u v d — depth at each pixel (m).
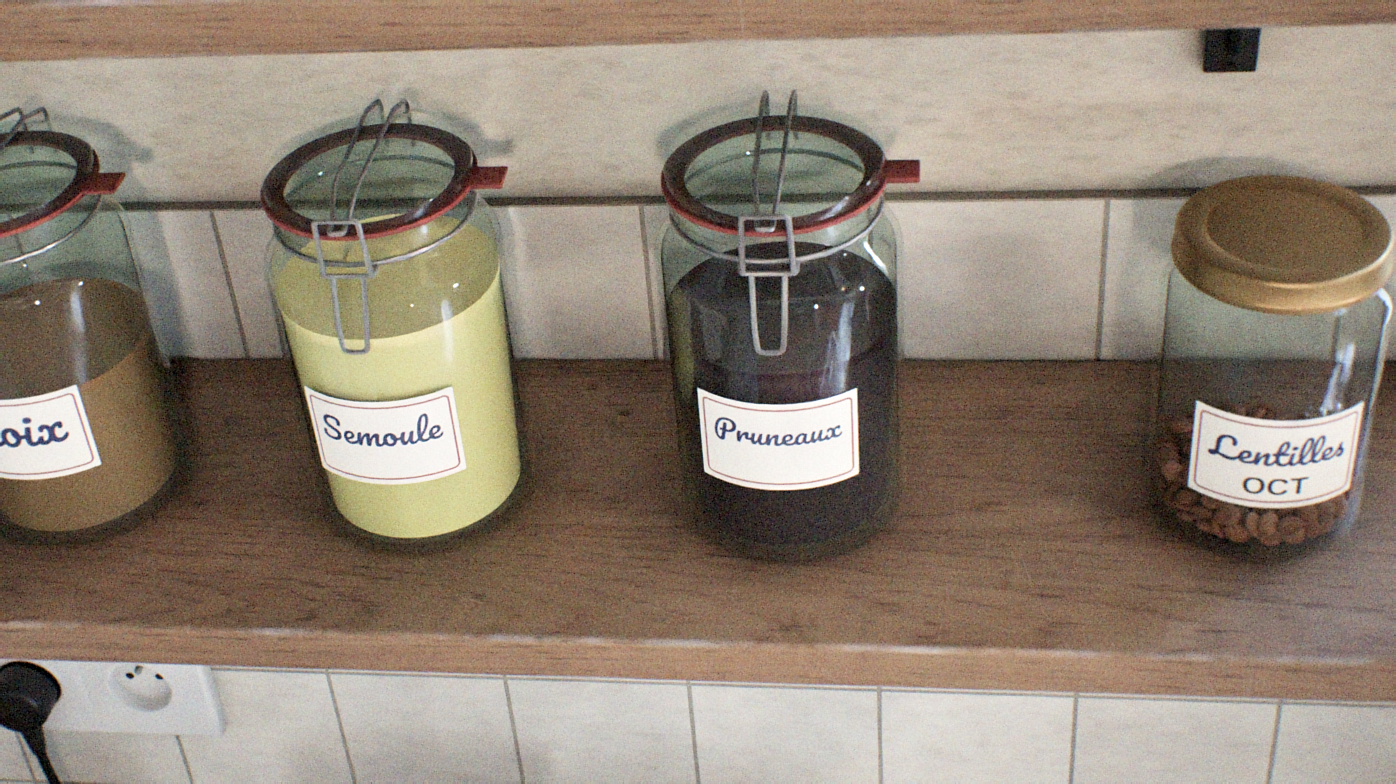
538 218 0.925
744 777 1.135
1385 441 0.853
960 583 0.807
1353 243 0.742
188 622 0.837
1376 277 0.732
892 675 0.789
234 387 0.978
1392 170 0.855
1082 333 0.919
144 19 0.658
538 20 0.637
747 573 0.826
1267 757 1.064
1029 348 0.928
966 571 0.813
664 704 1.109
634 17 0.631
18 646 0.856
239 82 0.914
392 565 0.854
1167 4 0.602
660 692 1.103
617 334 0.959
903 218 0.896
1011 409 0.899
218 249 0.963
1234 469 0.775
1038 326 0.920
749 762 1.127
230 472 0.921
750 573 0.826
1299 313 0.729
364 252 0.763
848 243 0.752
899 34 0.622
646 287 0.940
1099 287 0.902
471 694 1.127
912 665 0.784
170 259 0.971
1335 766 1.061
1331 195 0.770
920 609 0.797
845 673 0.792
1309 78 0.835
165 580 0.861
